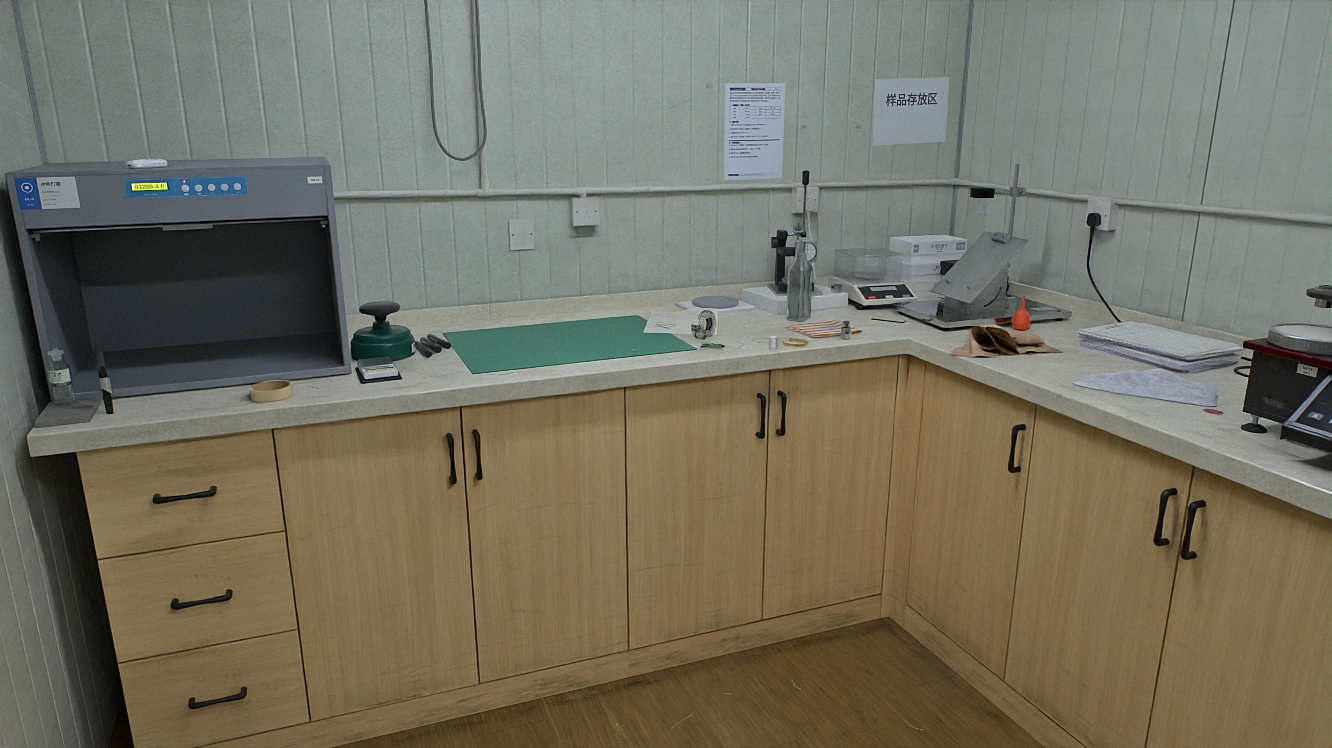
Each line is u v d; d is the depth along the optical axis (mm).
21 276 1993
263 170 2017
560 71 2667
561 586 2362
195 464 1956
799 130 2997
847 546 2676
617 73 2730
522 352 2386
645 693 2447
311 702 2195
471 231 2695
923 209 3255
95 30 2236
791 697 2426
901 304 2809
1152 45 2479
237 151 2417
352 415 2025
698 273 2999
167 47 2299
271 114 2423
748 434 2449
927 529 2578
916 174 3205
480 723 2331
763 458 2487
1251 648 1691
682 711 2373
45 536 1955
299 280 2467
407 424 2102
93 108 2276
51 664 1899
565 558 2345
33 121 2223
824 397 2507
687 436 2382
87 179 1901
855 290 2892
